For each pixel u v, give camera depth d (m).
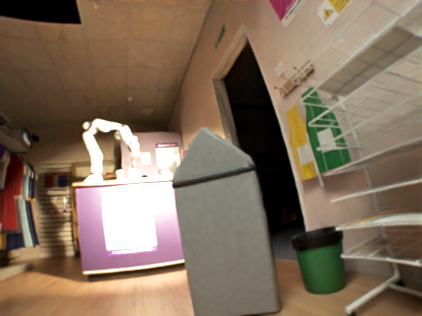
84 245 1.567
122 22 2.329
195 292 0.780
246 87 3.900
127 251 1.670
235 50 2.020
